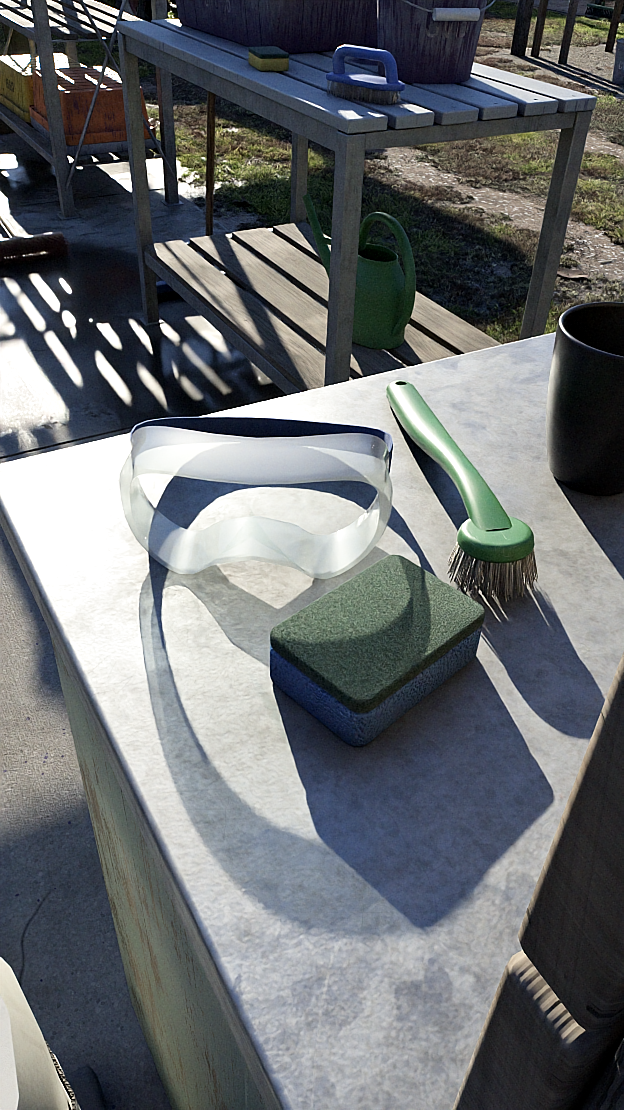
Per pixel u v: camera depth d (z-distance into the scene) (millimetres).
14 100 4037
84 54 6492
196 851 350
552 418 547
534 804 374
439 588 435
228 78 1809
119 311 2838
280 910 332
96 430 2247
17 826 1323
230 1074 462
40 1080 488
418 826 363
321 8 1932
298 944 322
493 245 3479
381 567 447
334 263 1646
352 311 1705
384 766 387
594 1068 142
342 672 388
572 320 545
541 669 438
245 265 2503
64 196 3505
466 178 4223
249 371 2535
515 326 2806
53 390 2408
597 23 8848
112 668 428
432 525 531
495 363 710
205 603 468
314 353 2066
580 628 462
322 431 586
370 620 415
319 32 1966
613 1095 135
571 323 545
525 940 135
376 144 1529
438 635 409
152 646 441
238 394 2422
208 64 1871
